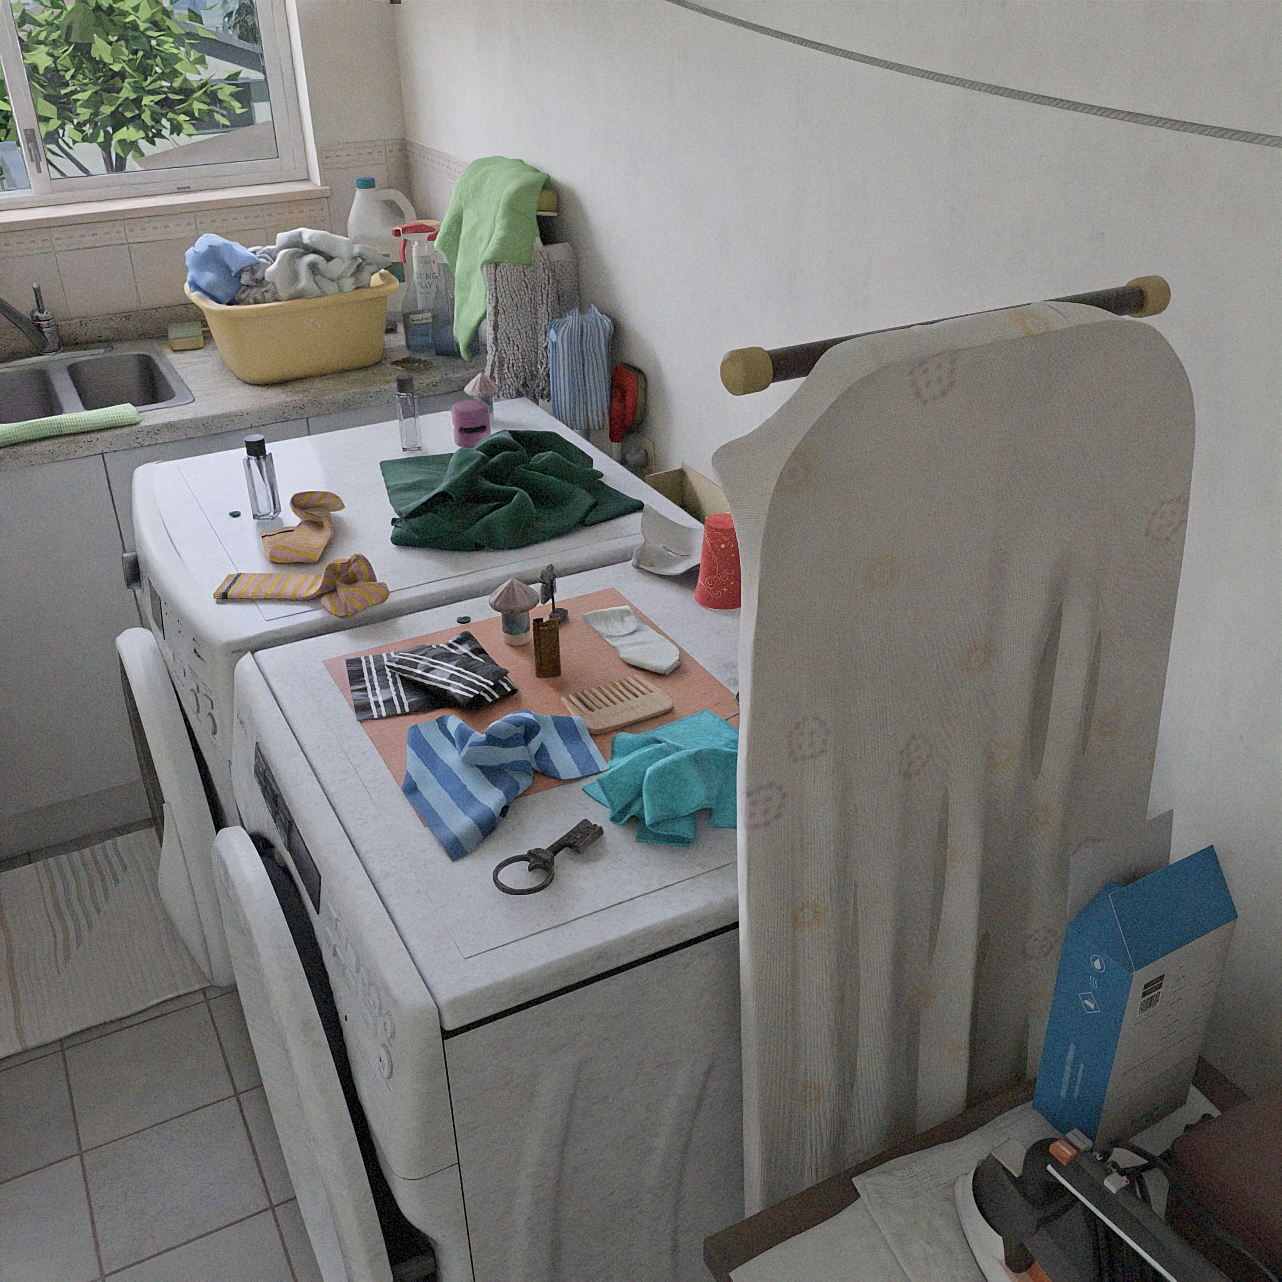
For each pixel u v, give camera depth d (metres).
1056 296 1.359
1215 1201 1.058
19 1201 2.050
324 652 1.601
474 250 2.479
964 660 1.118
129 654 1.917
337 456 2.160
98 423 2.431
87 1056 2.309
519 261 2.318
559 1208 1.269
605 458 2.134
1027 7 1.300
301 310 2.589
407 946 1.151
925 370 0.976
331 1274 1.604
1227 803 1.320
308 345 2.639
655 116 2.008
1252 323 1.159
